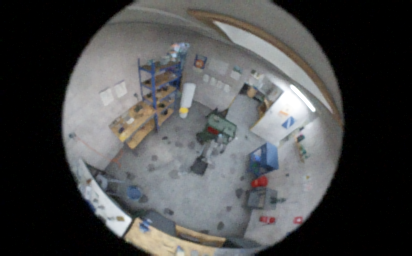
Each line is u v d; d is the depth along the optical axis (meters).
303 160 1.199
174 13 0.271
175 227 0.975
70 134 0.447
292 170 1.396
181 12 0.251
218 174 2.224
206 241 0.937
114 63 0.829
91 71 0.542
